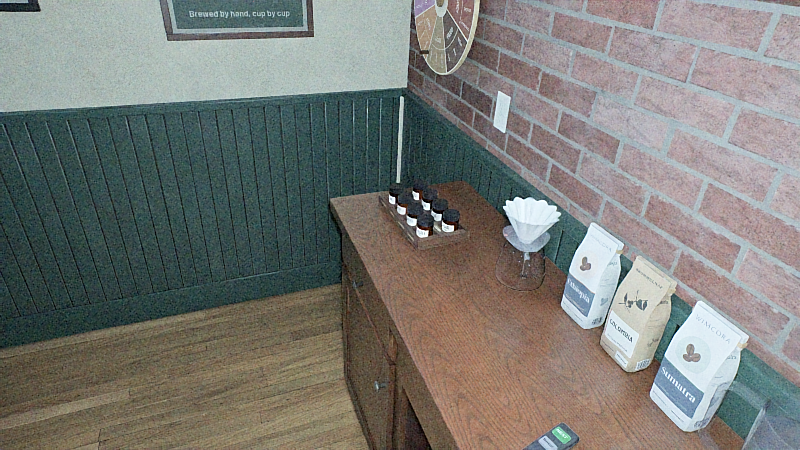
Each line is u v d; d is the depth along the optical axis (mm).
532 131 1464
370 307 1459
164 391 2094
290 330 2419
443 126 1939
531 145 1483
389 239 1468
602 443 916
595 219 1273
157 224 2237
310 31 2050
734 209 925
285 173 2326
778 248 864
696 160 984
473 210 1634
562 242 1385
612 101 1163
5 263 2103
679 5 974
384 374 1417
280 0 1963
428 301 1234
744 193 907
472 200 1693
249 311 2526
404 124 2393
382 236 1481
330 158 2364
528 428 935
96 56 1863
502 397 993
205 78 2022
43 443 1887
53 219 2081
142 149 2062
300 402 2066
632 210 1151
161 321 2446
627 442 920
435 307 1216
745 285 931
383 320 1344
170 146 2094
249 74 2070
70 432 1926
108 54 1872
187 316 2481
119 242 2220
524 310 1218
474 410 964
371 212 1600
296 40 2068
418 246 1416
